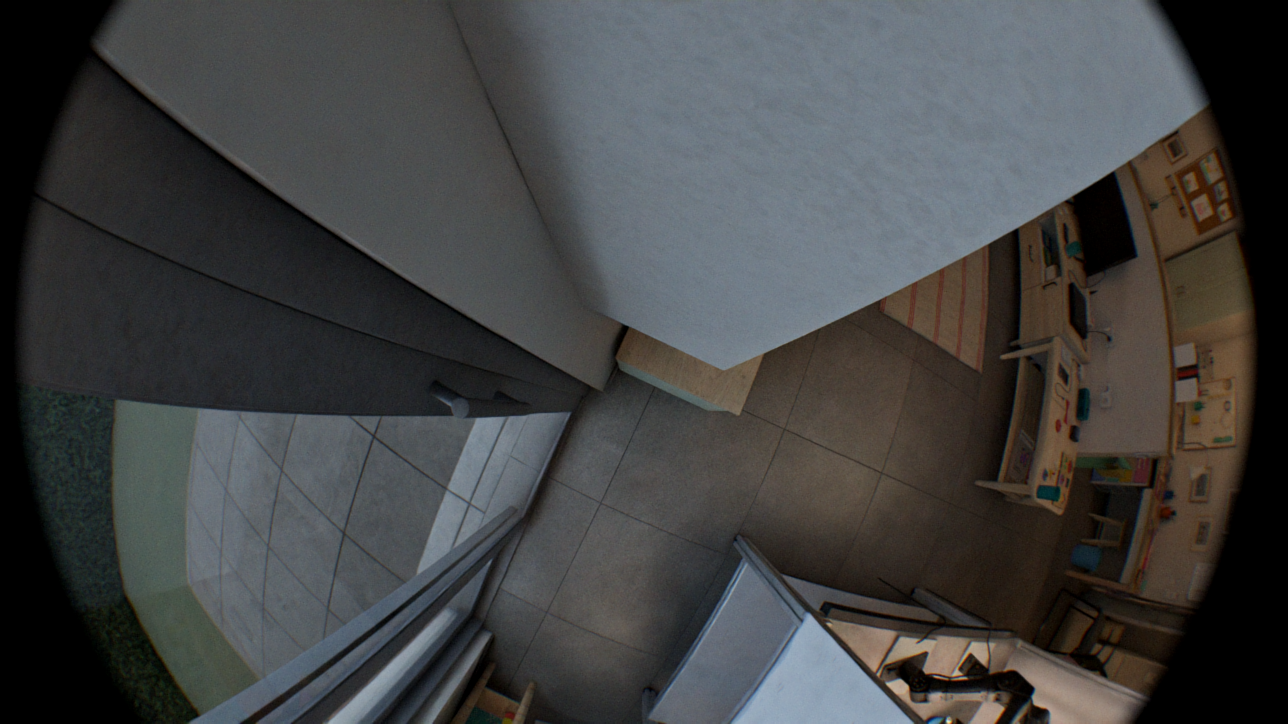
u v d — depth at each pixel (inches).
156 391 2.81
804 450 57.70
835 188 4.81
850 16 2.32
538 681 49.23
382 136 4.38
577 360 27.92
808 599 44.40
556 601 52.75
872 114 3.29
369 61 3.33
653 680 49.71
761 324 11.68
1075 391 41.19
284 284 5.40
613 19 3.61
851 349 60.88
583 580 53.60
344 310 7.53
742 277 9.26
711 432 58.28
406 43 3.70
